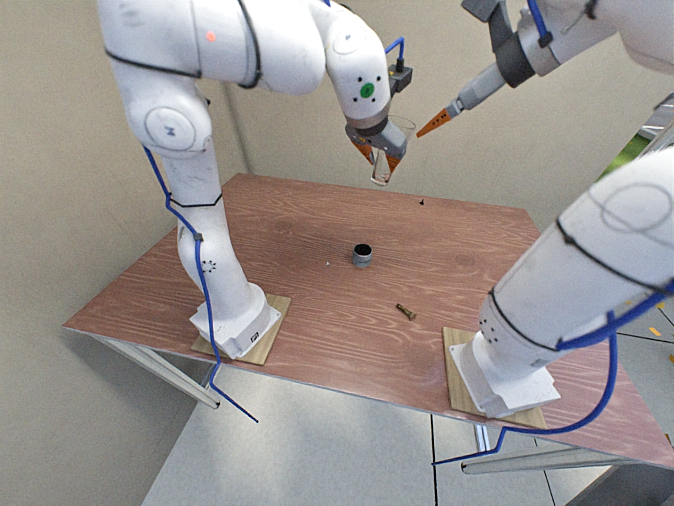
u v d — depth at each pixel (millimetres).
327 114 1056
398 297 643
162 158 374
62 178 568
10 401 540
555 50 272
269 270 698
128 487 881
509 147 1010
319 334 561
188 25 204
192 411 1177
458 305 631
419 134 418
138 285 646
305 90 283
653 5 174
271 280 672
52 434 627
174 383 877
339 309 611
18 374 546
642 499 919
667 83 790
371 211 930
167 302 611
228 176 1171
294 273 693
